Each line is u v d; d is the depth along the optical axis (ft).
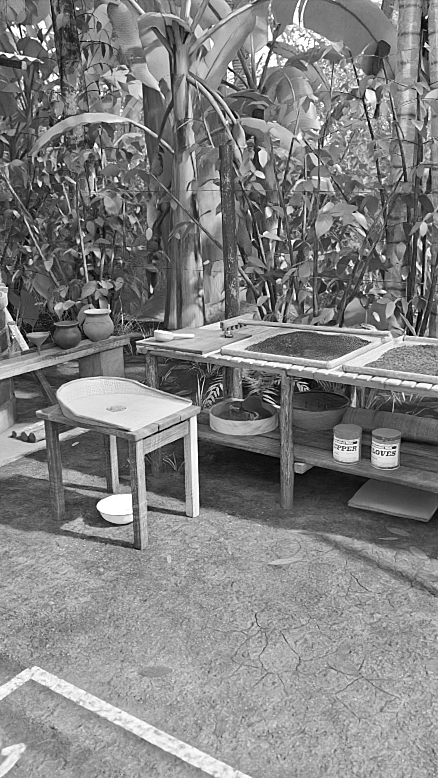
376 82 12.651
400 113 13.740
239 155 15.511
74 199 20.447
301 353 9.796
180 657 6.866
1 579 8.289
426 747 5.723
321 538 9.090
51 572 8.417
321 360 9.502
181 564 8.537
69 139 20.124
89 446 12.438
